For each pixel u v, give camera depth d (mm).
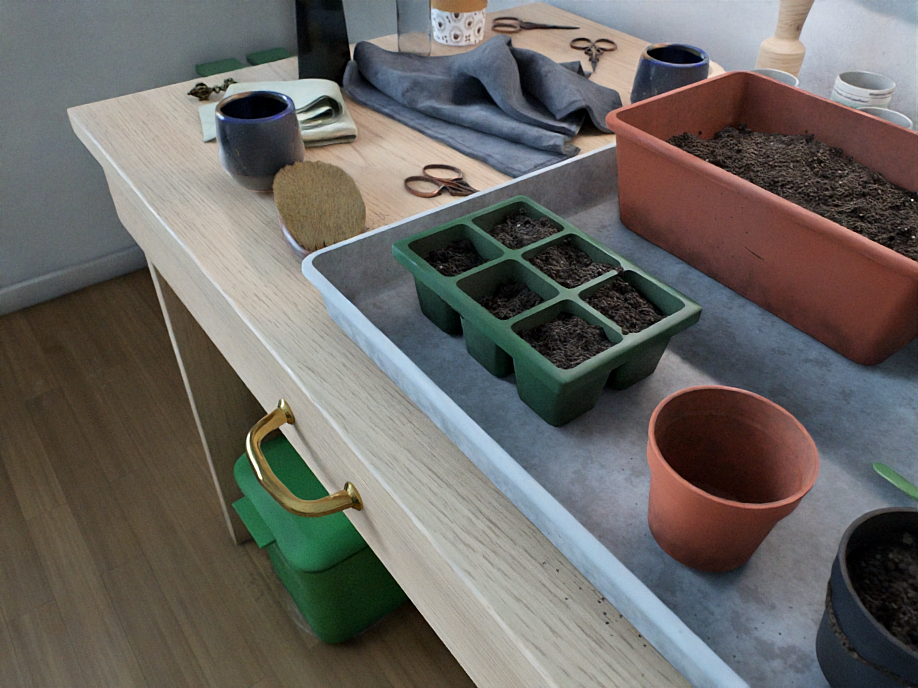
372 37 1518
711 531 339
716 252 534
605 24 1023
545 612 354
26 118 1541
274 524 1000
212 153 705
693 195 525
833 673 319
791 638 344
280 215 568
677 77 706
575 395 424
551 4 1089
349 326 486
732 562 359
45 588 1194
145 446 1422
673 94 588
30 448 1414
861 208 517
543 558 377
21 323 1694
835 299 470
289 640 1133
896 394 467
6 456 1399
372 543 509
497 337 426
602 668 334
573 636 346
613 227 611
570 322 440
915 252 474
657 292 460
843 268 453
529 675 345
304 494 1029
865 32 758
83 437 1437
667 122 597
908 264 413
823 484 412
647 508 398
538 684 340
